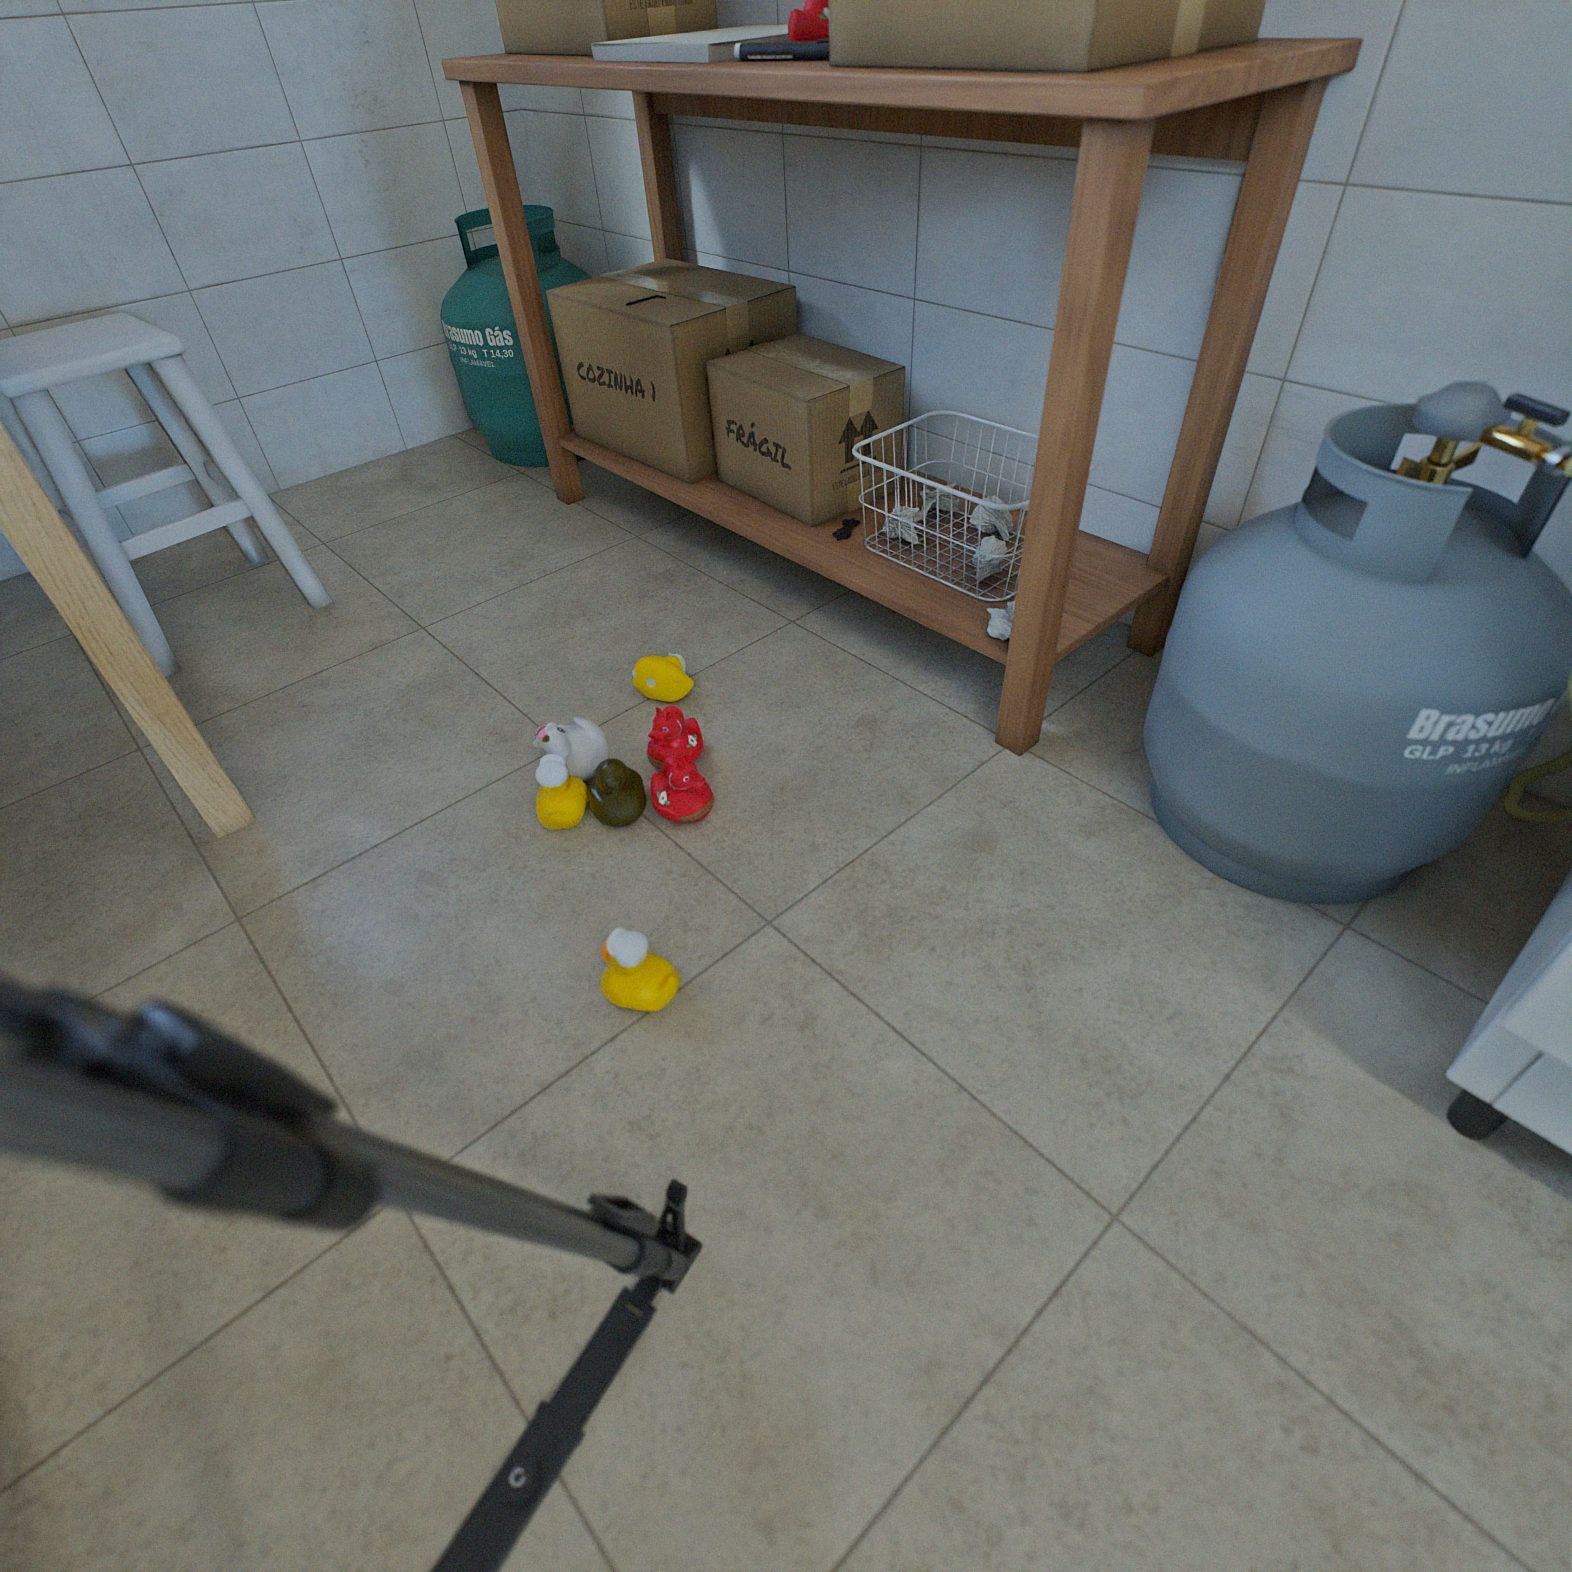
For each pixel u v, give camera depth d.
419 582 1.643
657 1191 0.799
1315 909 0.992
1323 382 1.056
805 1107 0.850
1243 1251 0.738
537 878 1.085
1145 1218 0.761
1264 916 0.989
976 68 0.835
